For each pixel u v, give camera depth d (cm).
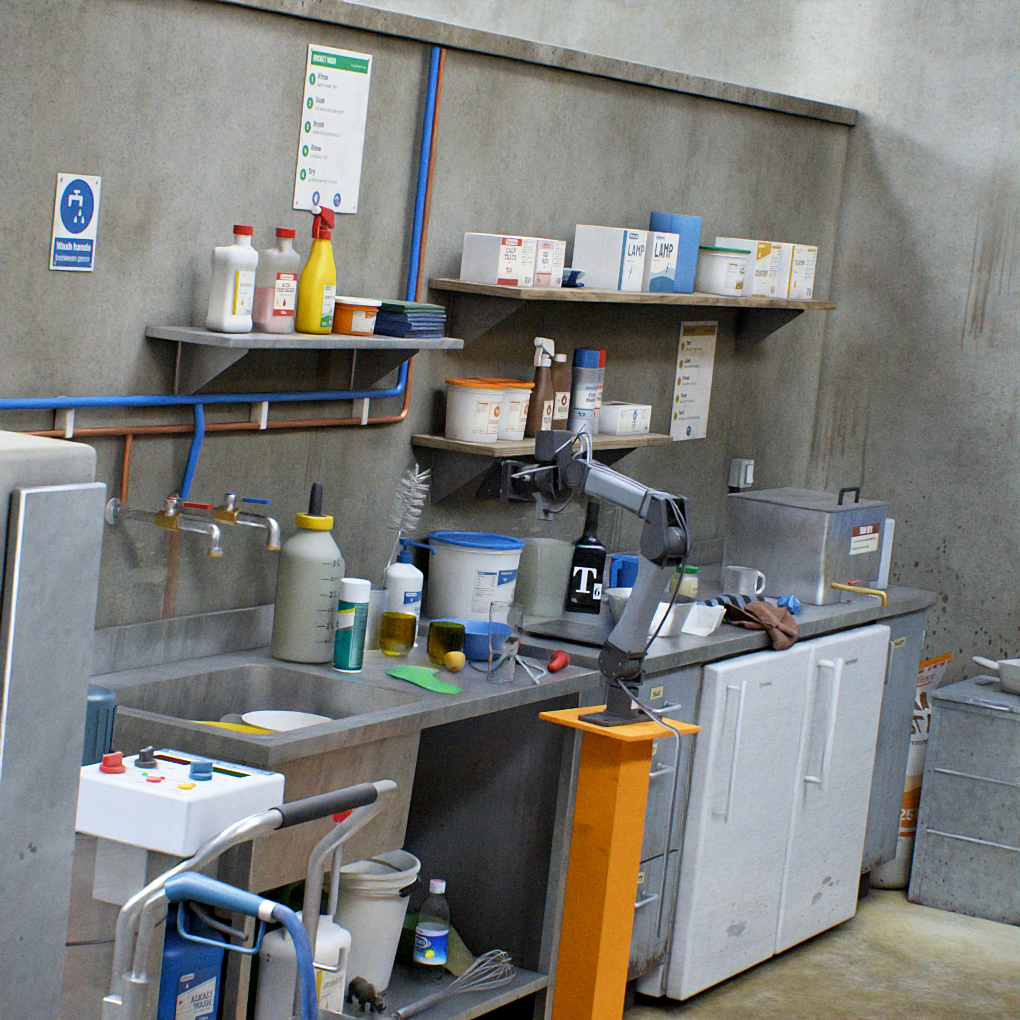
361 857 530.9
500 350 660.1
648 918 637.6
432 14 899.2
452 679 569.3
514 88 647.3
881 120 828.9
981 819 775.8
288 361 578.9
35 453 199.0
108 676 533.3
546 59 654.7
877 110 829.3
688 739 642.8
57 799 205.0
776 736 677.5
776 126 785.1
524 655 611.9
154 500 543.6
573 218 683.3
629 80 695.0
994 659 820.5
